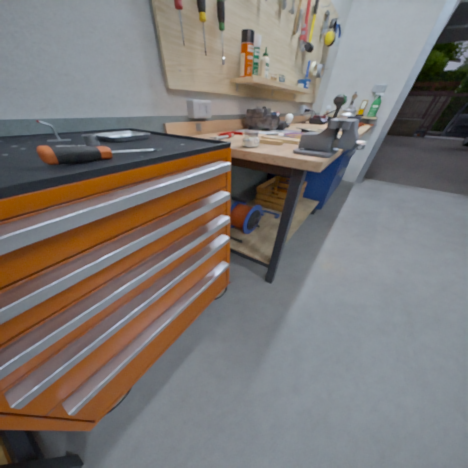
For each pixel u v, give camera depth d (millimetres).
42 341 289
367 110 2349
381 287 1182
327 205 2158
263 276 1228
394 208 2147
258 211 1213
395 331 949
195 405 693
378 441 632
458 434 651
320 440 629
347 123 545
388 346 887
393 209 2124
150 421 654
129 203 311
